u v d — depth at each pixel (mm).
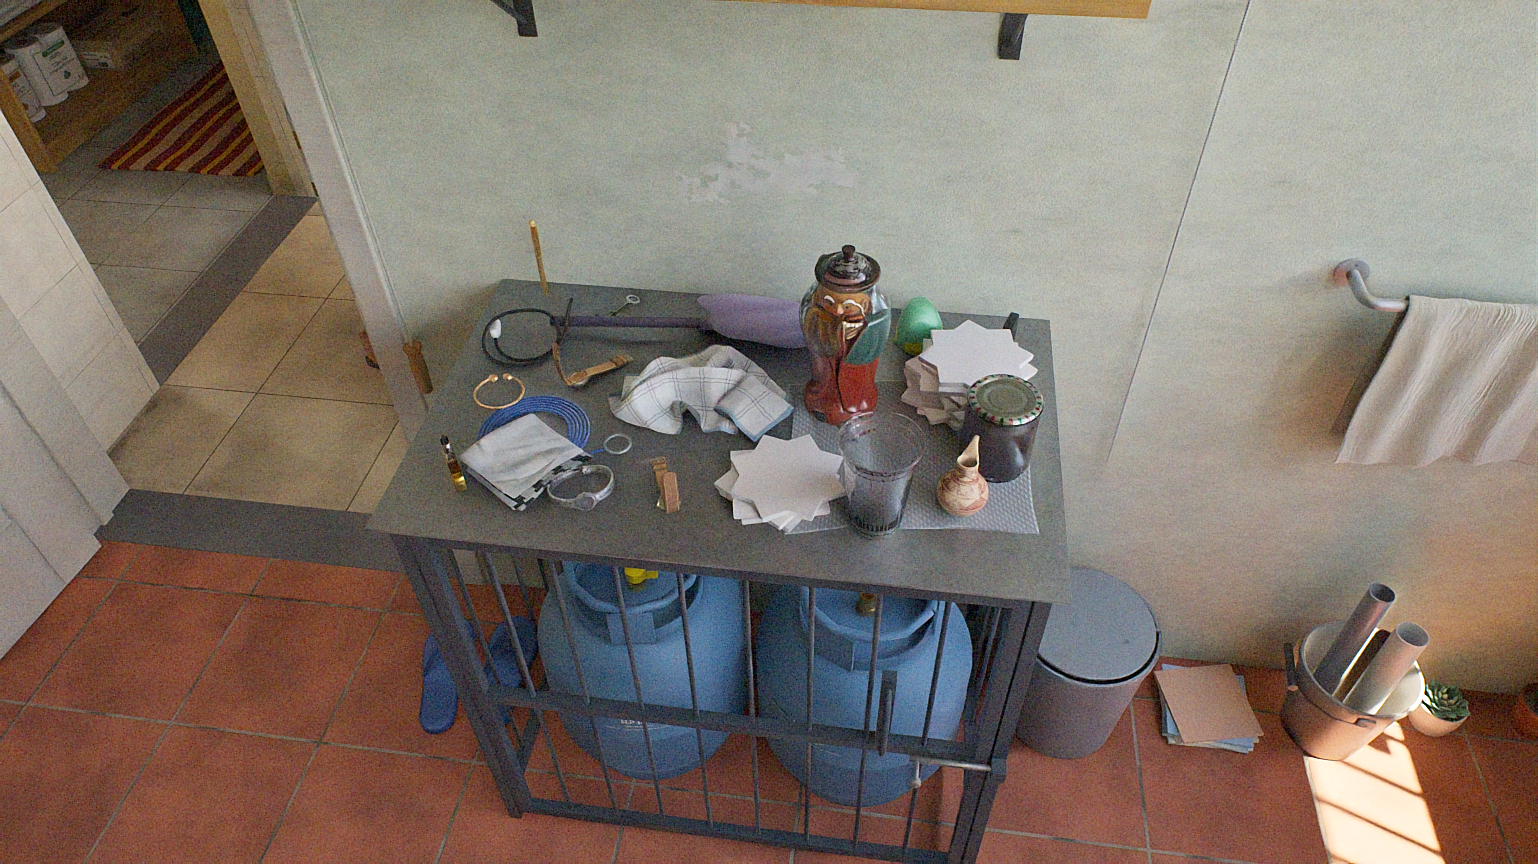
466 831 1793
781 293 1537
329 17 1331
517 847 1772
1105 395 1585
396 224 1550
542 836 1785
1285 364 1497
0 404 2018
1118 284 1443
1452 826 1774
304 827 1802
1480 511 1642
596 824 1799
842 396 1319
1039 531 1214
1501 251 1326
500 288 1572
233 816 1819
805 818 1663
